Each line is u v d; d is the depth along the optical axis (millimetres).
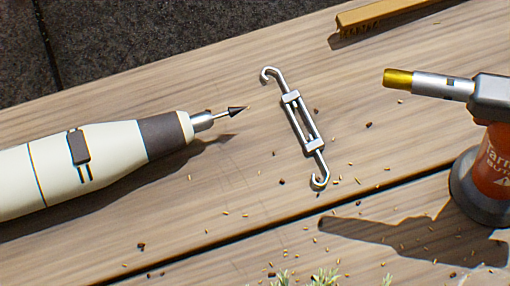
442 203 804
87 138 781
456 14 884
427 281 775
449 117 839
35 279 780
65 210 806
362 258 784
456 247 787
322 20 883
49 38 1871
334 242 790
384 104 845
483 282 774
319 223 795
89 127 791
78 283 778
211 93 852
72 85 1823
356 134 833
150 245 791
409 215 800
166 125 794
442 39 873
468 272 778
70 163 773
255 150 827
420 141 829
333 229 795
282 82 849
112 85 857
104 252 789
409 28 878
